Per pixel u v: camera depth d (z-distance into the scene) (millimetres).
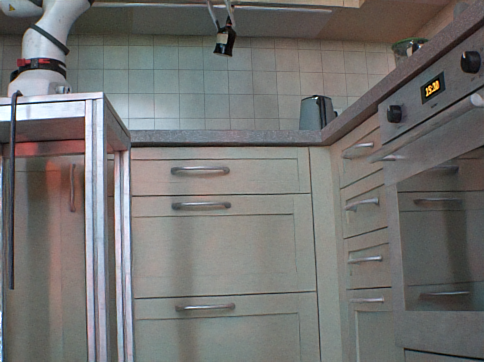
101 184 1406
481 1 1139
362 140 1864
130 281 1718
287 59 2772
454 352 1277
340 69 2807
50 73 1578
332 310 2036
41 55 1602
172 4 2402
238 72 2724
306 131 2079
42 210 1941
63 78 1636
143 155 2015
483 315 1173
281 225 2061
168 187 2012
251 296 2000
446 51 1306
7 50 2570
